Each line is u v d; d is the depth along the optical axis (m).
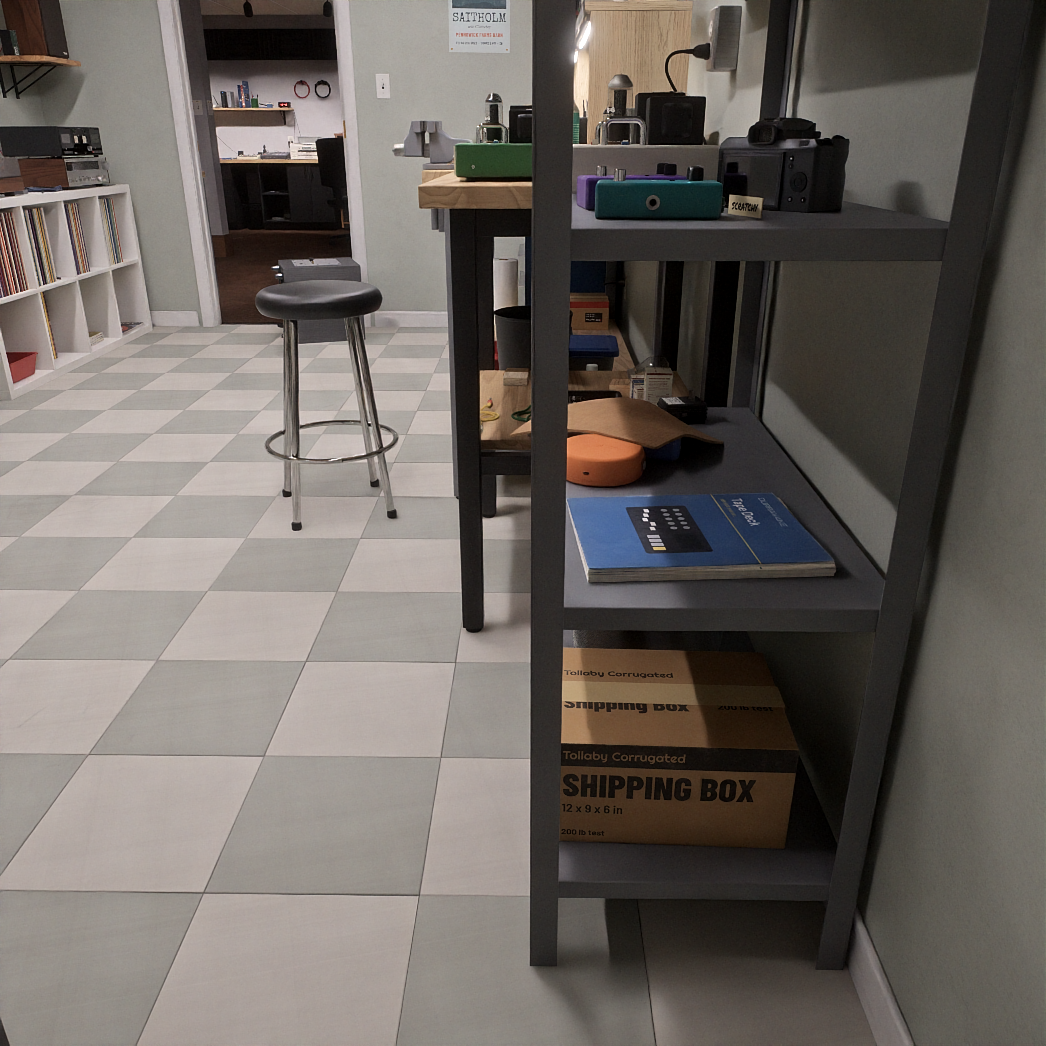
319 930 1.202
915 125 0.972
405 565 2.228
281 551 2.306
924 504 0.886
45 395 3.716
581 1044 1.049
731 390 1.880
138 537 2.390
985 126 0.750
